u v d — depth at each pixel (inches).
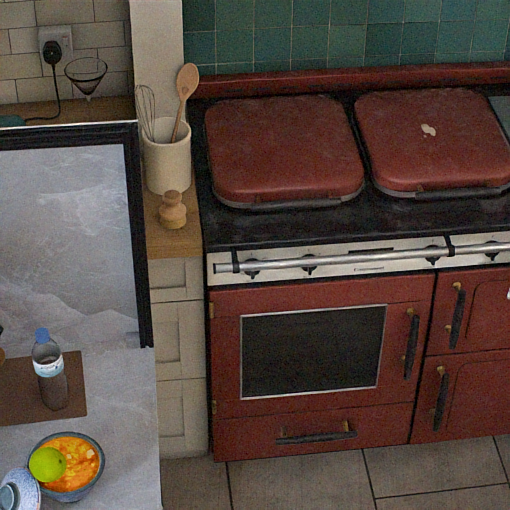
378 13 111.28
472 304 105.17
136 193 82.22
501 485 120.09
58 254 86.62
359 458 123.11
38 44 108.70
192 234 97.34
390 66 115.29
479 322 106.99
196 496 118.88
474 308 105.55
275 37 111.74
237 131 104.46
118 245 86.63
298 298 101.81
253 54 112.93
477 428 118.48
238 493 119.27
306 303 102.38
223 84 112.81
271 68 114.22
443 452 123.74
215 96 113.67
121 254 87.29
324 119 106.24
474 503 118.25
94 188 82.62
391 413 114.93
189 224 98.39
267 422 113.29
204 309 108.98
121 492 81.57
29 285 88.50
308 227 98.12
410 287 102.72
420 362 110.05
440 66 115.52
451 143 103.34
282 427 113.88
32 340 92.73
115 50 110.39
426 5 111.27
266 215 99.34
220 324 102.81
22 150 79.59
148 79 99.91
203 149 106.96
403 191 100.62
